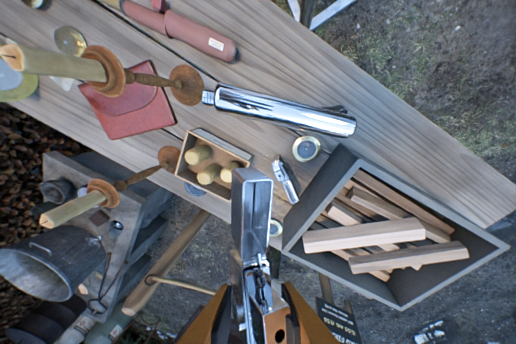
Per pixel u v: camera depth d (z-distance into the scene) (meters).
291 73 0.251
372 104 0.256
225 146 0.279
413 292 0.294
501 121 0.985
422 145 0.271
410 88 0.969
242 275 0.075
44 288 0.956
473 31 0.845
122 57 0.268
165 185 0.358
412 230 0.237
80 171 0.829
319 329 0.052
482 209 0.303
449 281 0.263
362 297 1.723
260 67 0.253
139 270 1.680
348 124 0.167
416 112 0.254
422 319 1.757
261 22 0.231
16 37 0.273
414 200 0.298
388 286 0.332
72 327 1.889
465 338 1.804
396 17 0.856
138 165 0.346
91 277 1.186
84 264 0.919
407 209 0.265
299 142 0.278
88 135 0.330
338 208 0.259
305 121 0.158
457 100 0.967
